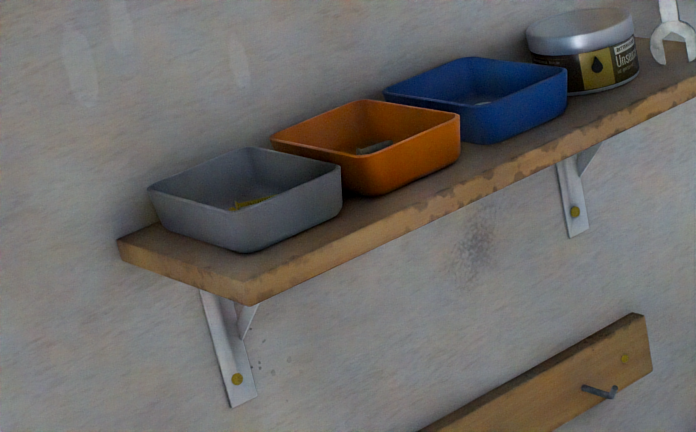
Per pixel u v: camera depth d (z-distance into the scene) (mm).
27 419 1222
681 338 1625
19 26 1171
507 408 1476
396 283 1405
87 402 1249
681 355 1628
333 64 1334
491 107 1239
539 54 1341
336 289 1369
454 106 1260
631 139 1542
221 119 1281
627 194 1549
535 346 1510
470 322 1459
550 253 1503
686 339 1629
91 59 1209
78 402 1245
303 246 1140
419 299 1422
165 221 1219
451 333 1449
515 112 1255
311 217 1163
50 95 1194
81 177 1219
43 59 1186
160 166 1256
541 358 1516
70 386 1239
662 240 1587
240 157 1268
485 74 1365
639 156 1551
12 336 1205
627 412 1595
